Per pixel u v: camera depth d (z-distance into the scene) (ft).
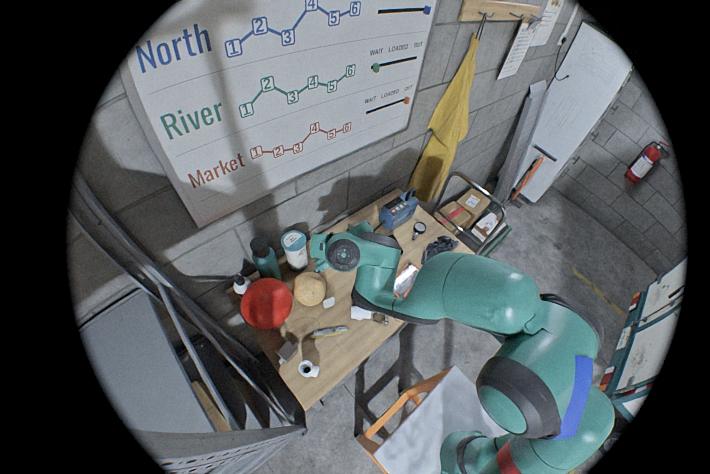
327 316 3.100
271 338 2.876
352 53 2.111
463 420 2.646
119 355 1.794
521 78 5.024
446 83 3.417
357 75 2.312
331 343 2.936
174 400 1.717
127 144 1.444
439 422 2.613
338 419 4.835
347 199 3.698
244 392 3.987
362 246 1.871
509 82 4.761
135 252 1.787
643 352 3.930
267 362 5.226
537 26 3.724
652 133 6.404
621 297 7.290
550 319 1.124
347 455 4.511
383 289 1.990
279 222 3.030
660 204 7.115
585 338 1.055
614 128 7.258
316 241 2.291
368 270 1.985
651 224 7.614
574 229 8.621
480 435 2.235
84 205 1.374
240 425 2.774
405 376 5.437
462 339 6.034
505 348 1.114
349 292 3.303
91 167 1.337
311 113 2.265
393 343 5.789
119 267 1.752
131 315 1.986
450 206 6.699
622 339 4.910
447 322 6.220
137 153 1.527
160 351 1.883
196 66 1.415
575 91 6.167
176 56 1.296
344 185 3.424
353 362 2.855
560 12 4.136
